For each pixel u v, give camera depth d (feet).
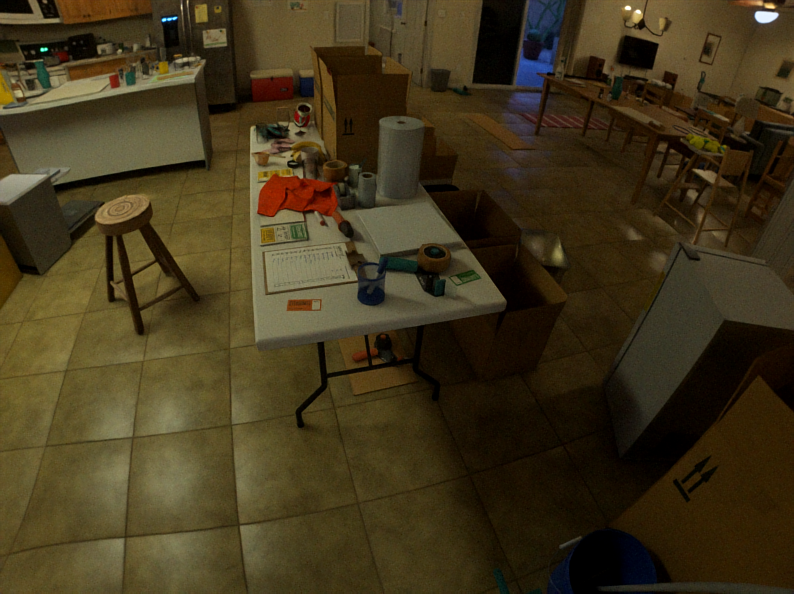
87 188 10.917
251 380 6.216
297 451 5.373
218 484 4.872
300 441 5.495
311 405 5.965
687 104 22.977
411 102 18.481
